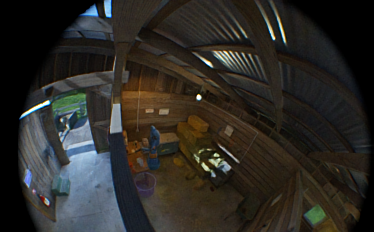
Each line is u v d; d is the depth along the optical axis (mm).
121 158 434
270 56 369
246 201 3105
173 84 3521
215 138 4439
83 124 4262
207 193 3563
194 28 534
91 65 1373
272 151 2703
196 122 4332
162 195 3034
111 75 703
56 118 2664
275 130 2604
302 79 434
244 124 3303
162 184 3353
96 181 2456
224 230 2564
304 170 1923
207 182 3971
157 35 699
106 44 819
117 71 579
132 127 3535
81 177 2238
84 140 3446
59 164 1807
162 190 3176
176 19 431
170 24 522
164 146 4050
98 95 2167
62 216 968
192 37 725
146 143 3847
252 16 148
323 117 508
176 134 4934
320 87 309
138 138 3989
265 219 1707
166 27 578
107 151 3488
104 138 3149
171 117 4354
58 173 1640
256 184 3273
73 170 2207
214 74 1533
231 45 596
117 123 653
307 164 1902
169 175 3739
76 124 4009
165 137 4172
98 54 1294
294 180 1862
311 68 239
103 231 1512
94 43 626
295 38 159
